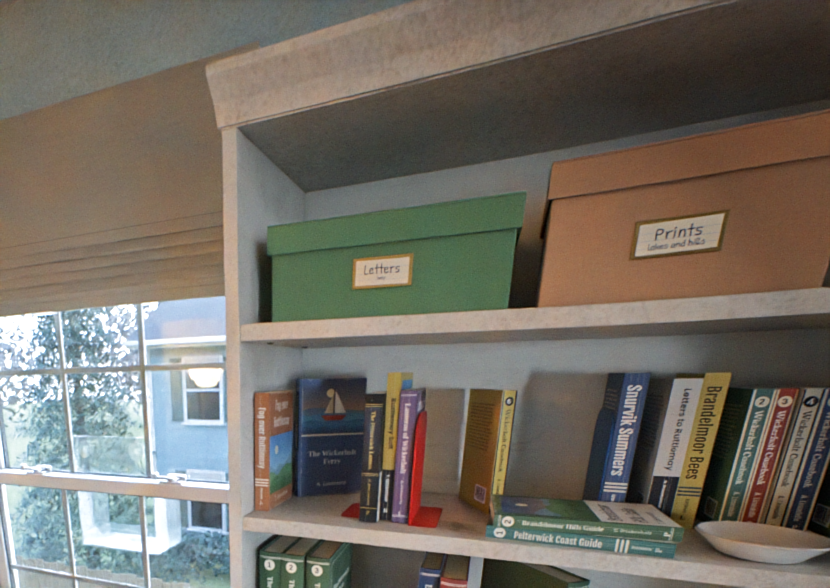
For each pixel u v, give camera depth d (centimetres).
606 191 54.9
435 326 61.5
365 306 67.4
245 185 68.3
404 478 71.9
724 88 58.9
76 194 103.4
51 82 104.8
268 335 70.2
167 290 103.0
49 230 108.3
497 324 58.8
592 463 78.1
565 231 57.4
